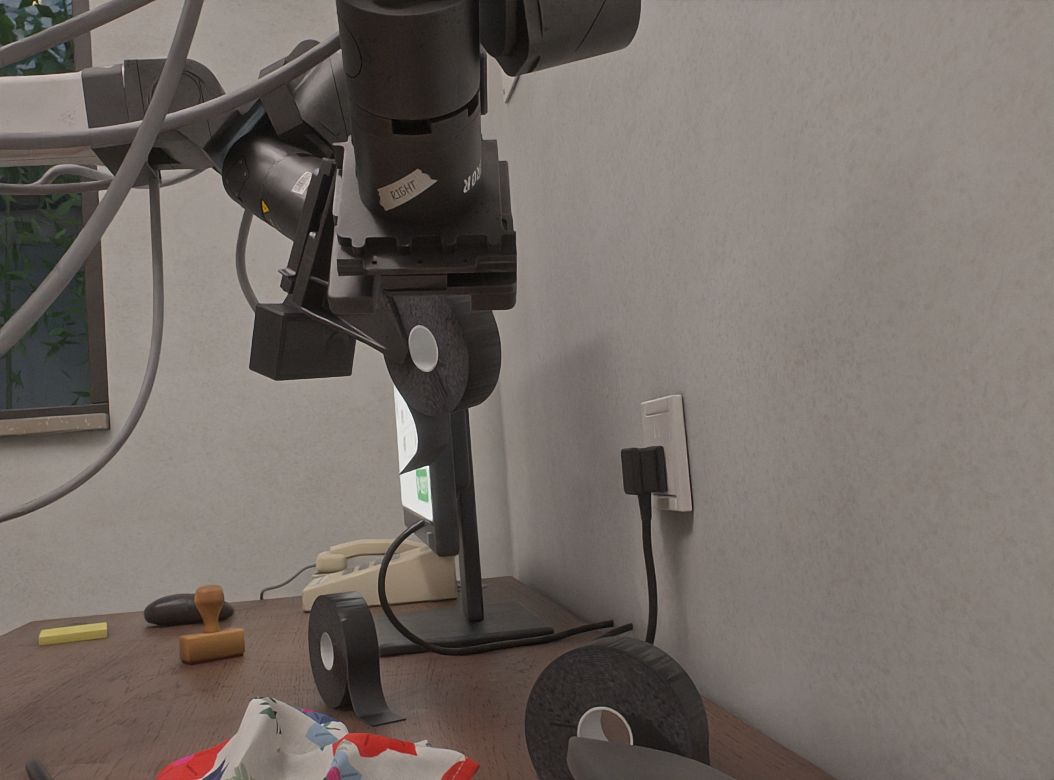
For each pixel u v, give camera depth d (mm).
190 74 703
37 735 784
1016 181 387
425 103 430
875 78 481
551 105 1172
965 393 427
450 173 461
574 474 1181
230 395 1655
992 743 425
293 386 1670
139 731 771
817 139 542
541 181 1255
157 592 1613
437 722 727
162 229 1663
